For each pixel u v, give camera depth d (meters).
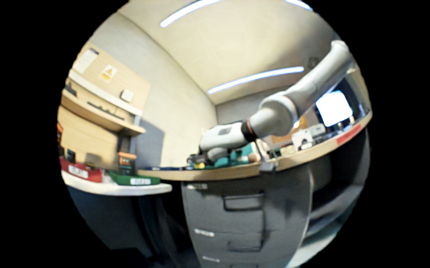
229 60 1.430
